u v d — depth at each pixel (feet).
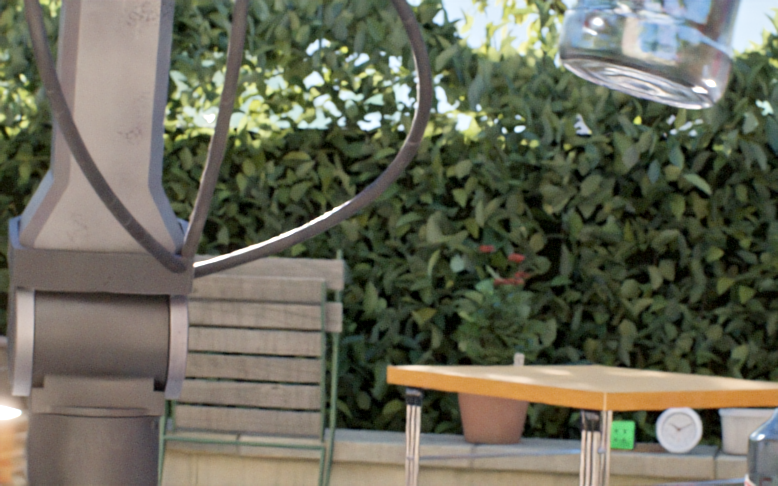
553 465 12.904
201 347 13.343
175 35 15.077
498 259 14.265
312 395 13.208
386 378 14.596
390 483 13.231
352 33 14.908
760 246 14.136
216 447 13.388
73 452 2.907
